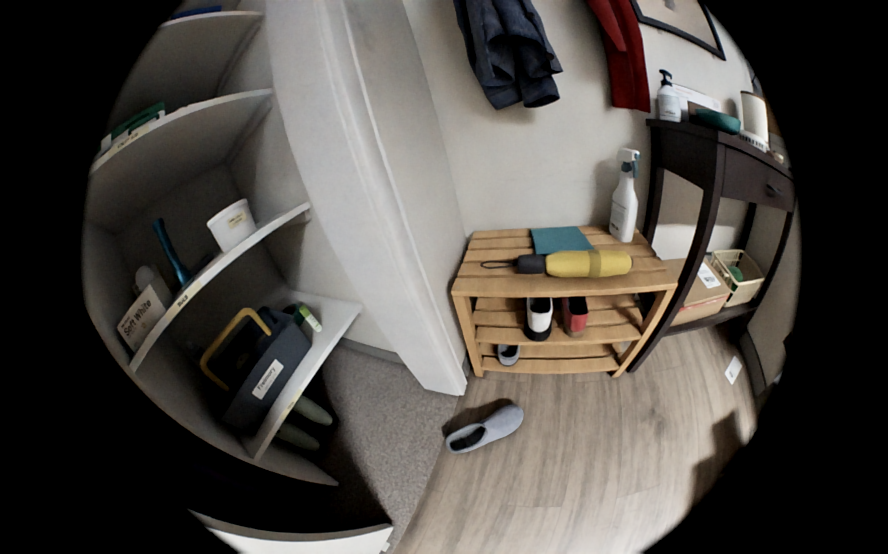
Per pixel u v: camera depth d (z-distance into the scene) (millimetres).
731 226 251
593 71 316
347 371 827
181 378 172
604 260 345
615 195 427
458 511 275
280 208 533
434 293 492
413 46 401
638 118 329
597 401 454
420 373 609
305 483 329
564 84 375
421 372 600
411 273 369
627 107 297
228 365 366
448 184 606
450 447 452
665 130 255
